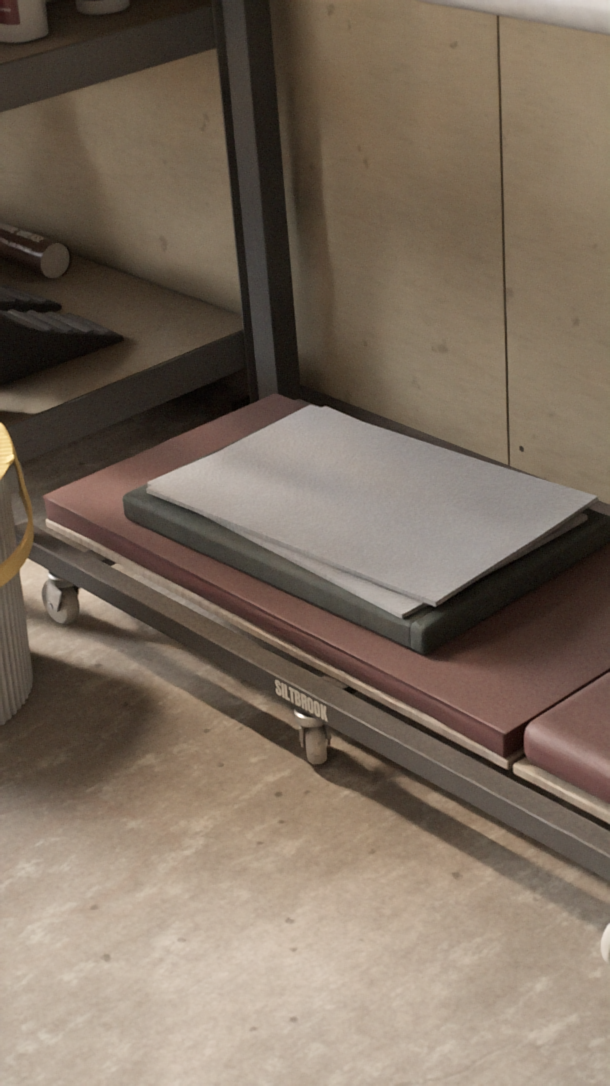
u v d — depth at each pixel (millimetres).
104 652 1991
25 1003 1538
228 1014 1511
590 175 1934
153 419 2476
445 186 2094
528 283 2056
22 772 1815
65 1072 1468
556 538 1828
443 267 2145
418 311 2204
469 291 2128
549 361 2077
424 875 1642
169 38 2182
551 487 1889
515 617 1767
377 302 2251
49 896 1653
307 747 1767
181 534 1918
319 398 2410
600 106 1890
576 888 1614
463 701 1653
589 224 1959
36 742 1857
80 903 1642
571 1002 1496
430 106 2064
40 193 2700
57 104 2585
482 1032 1474
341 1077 1443
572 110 1919
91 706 1905
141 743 1843
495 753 1630
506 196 2031
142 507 1951
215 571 1879
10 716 1891
